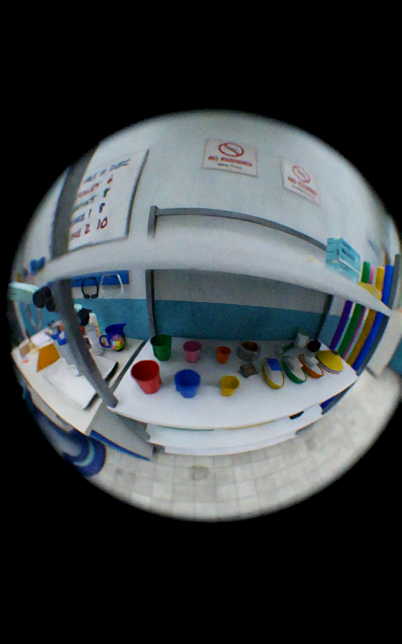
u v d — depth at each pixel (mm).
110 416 262
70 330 124
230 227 451
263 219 408
